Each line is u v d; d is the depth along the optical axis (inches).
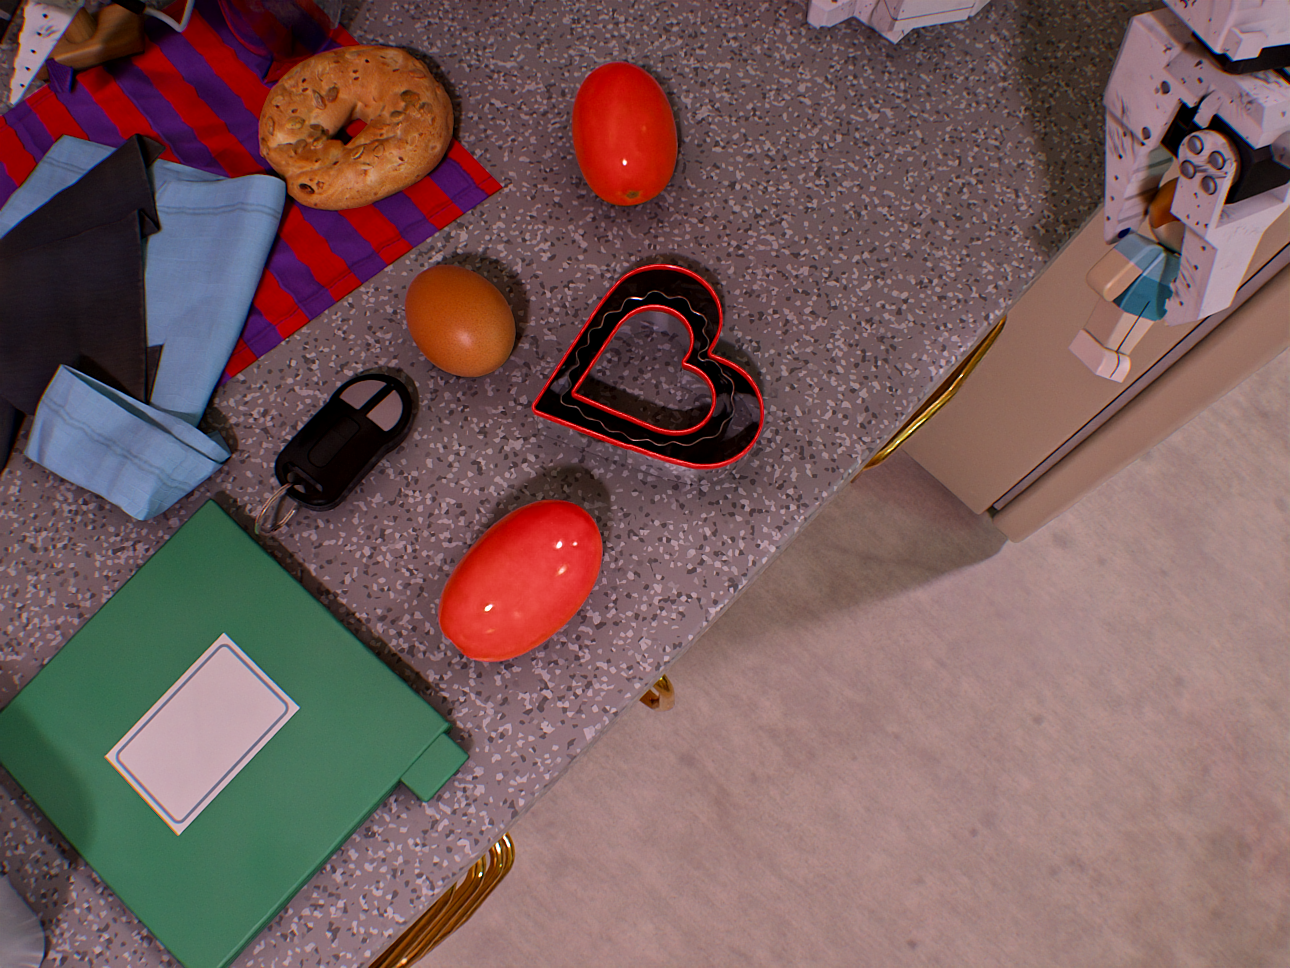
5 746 15.69
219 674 16.19
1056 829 50.21
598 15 21.13
